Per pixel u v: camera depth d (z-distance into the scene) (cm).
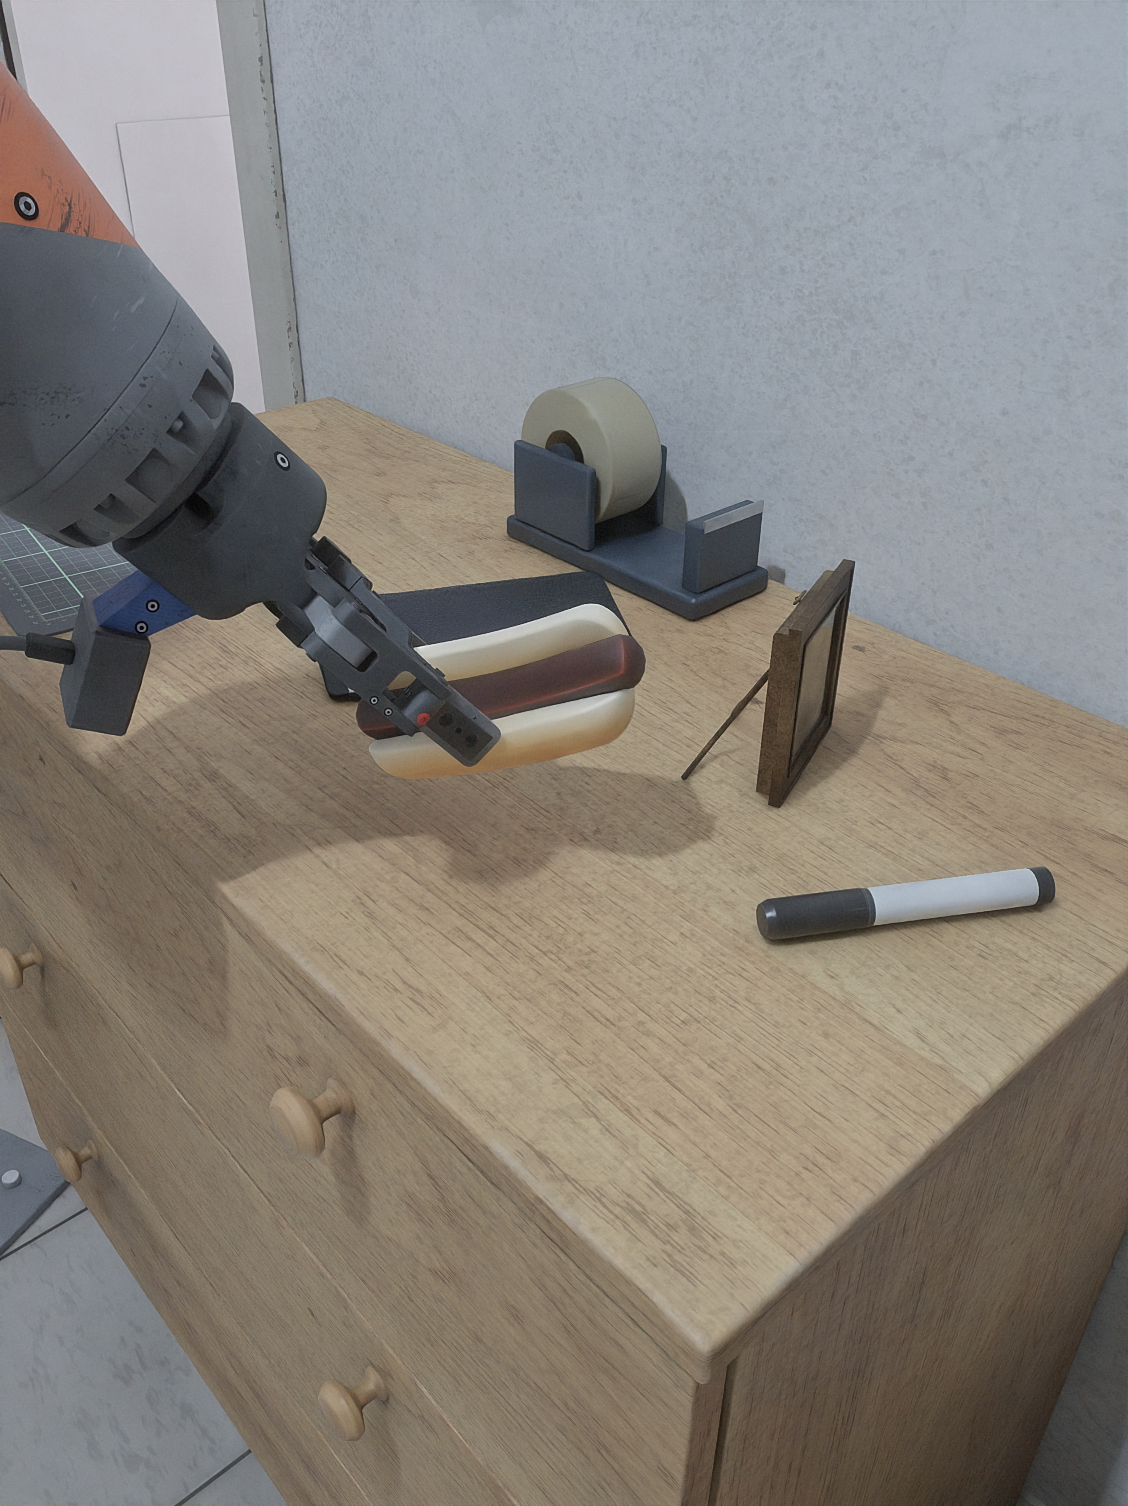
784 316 80.1
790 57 73.2
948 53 66.2
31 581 85.2
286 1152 67.1
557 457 85.3
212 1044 70.4
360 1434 67.3
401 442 110.0
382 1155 56.0
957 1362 65.8
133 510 44.3
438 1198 52.7
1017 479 71.9
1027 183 65.5
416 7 95.5
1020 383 69.7
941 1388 65.8
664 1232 42.6
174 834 61.5
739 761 67.2
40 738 74.8
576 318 94.5
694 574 80.2
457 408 109.7
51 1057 111.1
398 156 103.4
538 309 97.3
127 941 76.4
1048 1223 66.7
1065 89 62.4
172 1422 115.8
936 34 66.3
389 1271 61.1
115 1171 107.5
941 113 67.6
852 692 73.5
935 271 71.2
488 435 107.7
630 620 81.2
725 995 52.2
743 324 82.8
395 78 100.2
